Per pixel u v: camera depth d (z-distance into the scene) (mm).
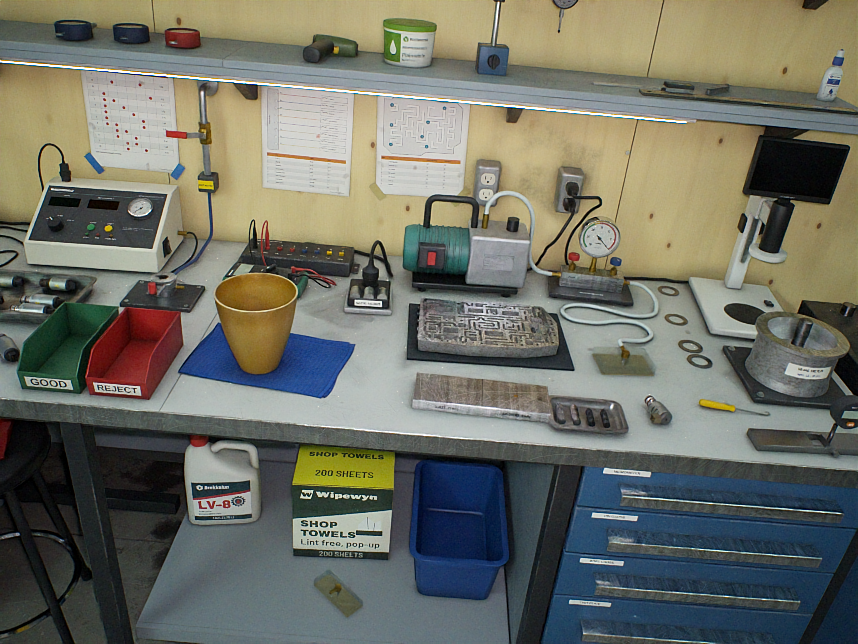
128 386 1257
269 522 1980
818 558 1345
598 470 1299
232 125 1730
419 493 1915
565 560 1414
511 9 1585
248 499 1926
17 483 1486
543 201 1800
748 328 1639
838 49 1603
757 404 1418
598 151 1734
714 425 1346
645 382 1454
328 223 1847
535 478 1582
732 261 1794
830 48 1603
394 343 1505
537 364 1469
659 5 1571
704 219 1809
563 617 1495
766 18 1577
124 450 2255
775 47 1606
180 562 1838
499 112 1696
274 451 2177
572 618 1496
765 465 1263
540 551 1431
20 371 1250
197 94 1697
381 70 1464
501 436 1267
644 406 1381
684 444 1289
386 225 1844
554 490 1350
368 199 1812
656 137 1713
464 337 1486
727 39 1601
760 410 1401
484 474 2017
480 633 1729
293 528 1835
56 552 2053
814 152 1500
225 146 1756
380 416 1288
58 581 1969
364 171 1776
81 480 1375
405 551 1931
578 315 1677
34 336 1294
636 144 1722
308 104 1699
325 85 1478
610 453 1260
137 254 1651
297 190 1803
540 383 1420
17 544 2066
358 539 1857
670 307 1751
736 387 1465
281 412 1275
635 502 1289
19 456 1503
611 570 1423
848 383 1577
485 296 1722
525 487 1705
